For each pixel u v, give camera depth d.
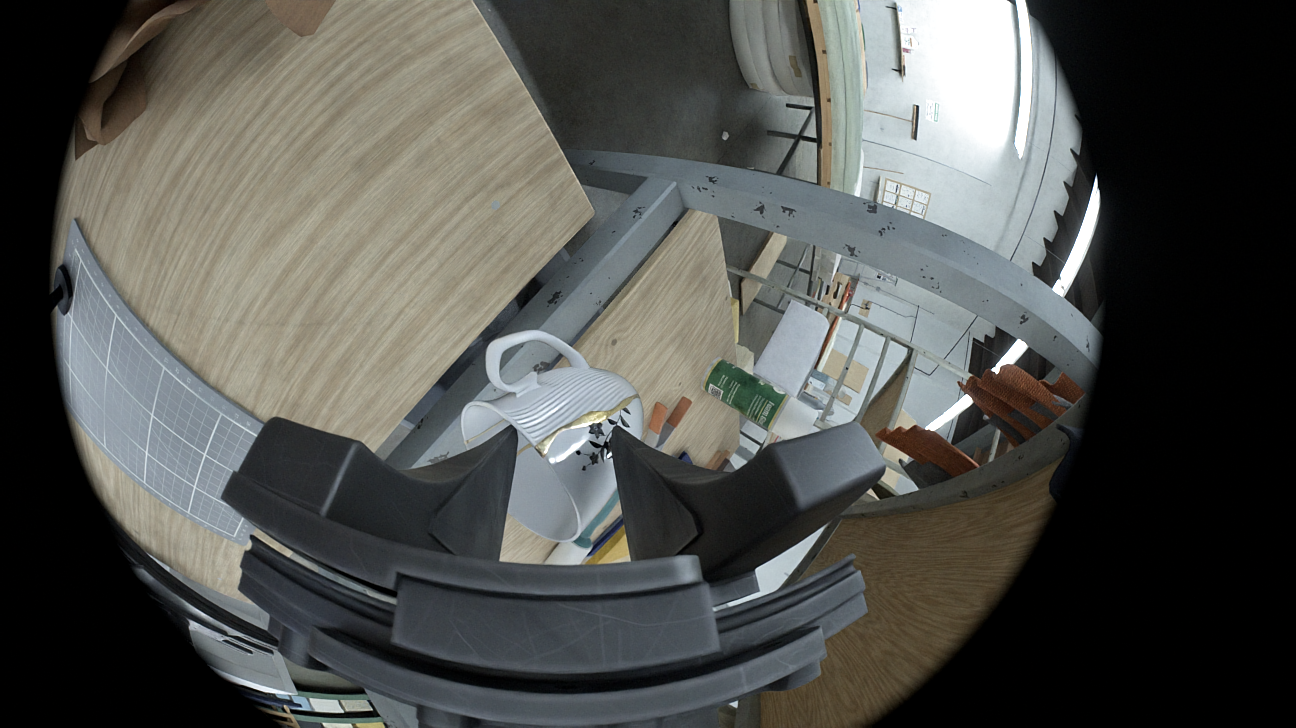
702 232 0.354
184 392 0.081
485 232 0.195
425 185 0.162
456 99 0.154
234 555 0.097
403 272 0.170
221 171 0.084
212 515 0.087
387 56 0.121
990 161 1.692
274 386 0.130
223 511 0.096
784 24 1.185
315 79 0.102
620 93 1.172
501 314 0.801
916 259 0.151
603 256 0.291
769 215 0.255
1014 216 1.562
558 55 0.954
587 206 0.239
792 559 3.444
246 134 0.088
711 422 0.684
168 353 0.072
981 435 1.740
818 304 1.266
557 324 0.277
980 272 0.102
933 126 2.437
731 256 2.291
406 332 0.182
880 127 3.344
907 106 2.663
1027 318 0.060
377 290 0.163
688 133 1.514
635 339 0.338
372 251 0.154
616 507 0.517
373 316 0.165
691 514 0.051
